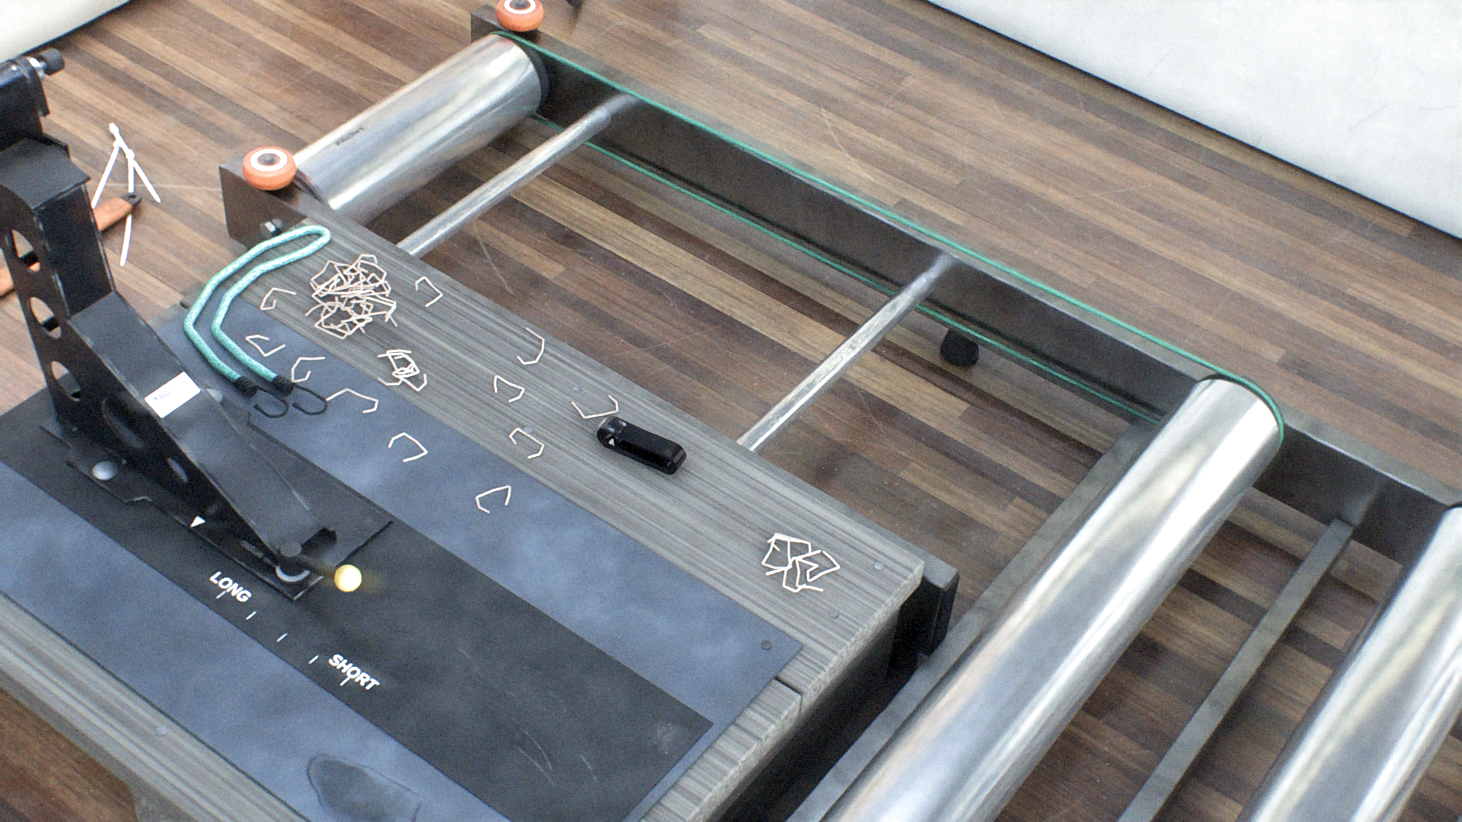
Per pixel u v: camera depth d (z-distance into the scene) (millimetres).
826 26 2783
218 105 2545
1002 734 1693
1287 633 1987
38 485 1808
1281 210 2550
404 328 2006
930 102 2667
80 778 1797
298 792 1592
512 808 1594
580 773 1623
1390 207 2571
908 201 2506
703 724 1668
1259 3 2523
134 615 1710
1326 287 2442
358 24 2701
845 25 2788
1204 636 2018
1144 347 2115
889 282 2289
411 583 1756
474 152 2406
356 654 1695
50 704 1642
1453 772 1916
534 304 2311
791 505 1867
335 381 1937
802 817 1752
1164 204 2541
